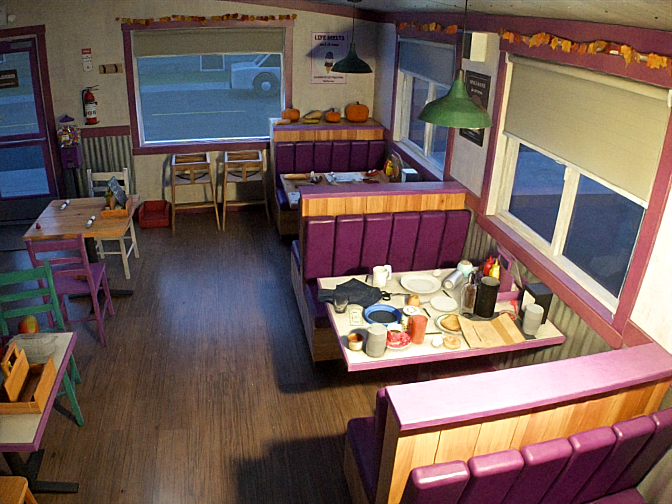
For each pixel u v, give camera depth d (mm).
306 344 3532
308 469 2535
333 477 2493
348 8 5011
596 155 2147
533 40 2414
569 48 2156
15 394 1792
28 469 2310
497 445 1625
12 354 1870
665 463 1734
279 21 4936
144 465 2486
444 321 2458
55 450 2506
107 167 5254
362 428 2220
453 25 3377
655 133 1780
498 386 1582
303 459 2596
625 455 1617
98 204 3841
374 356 2214
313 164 5083
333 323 2467
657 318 1815
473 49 2992
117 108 5003
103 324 3635
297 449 2659
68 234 3325
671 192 1707
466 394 1548
